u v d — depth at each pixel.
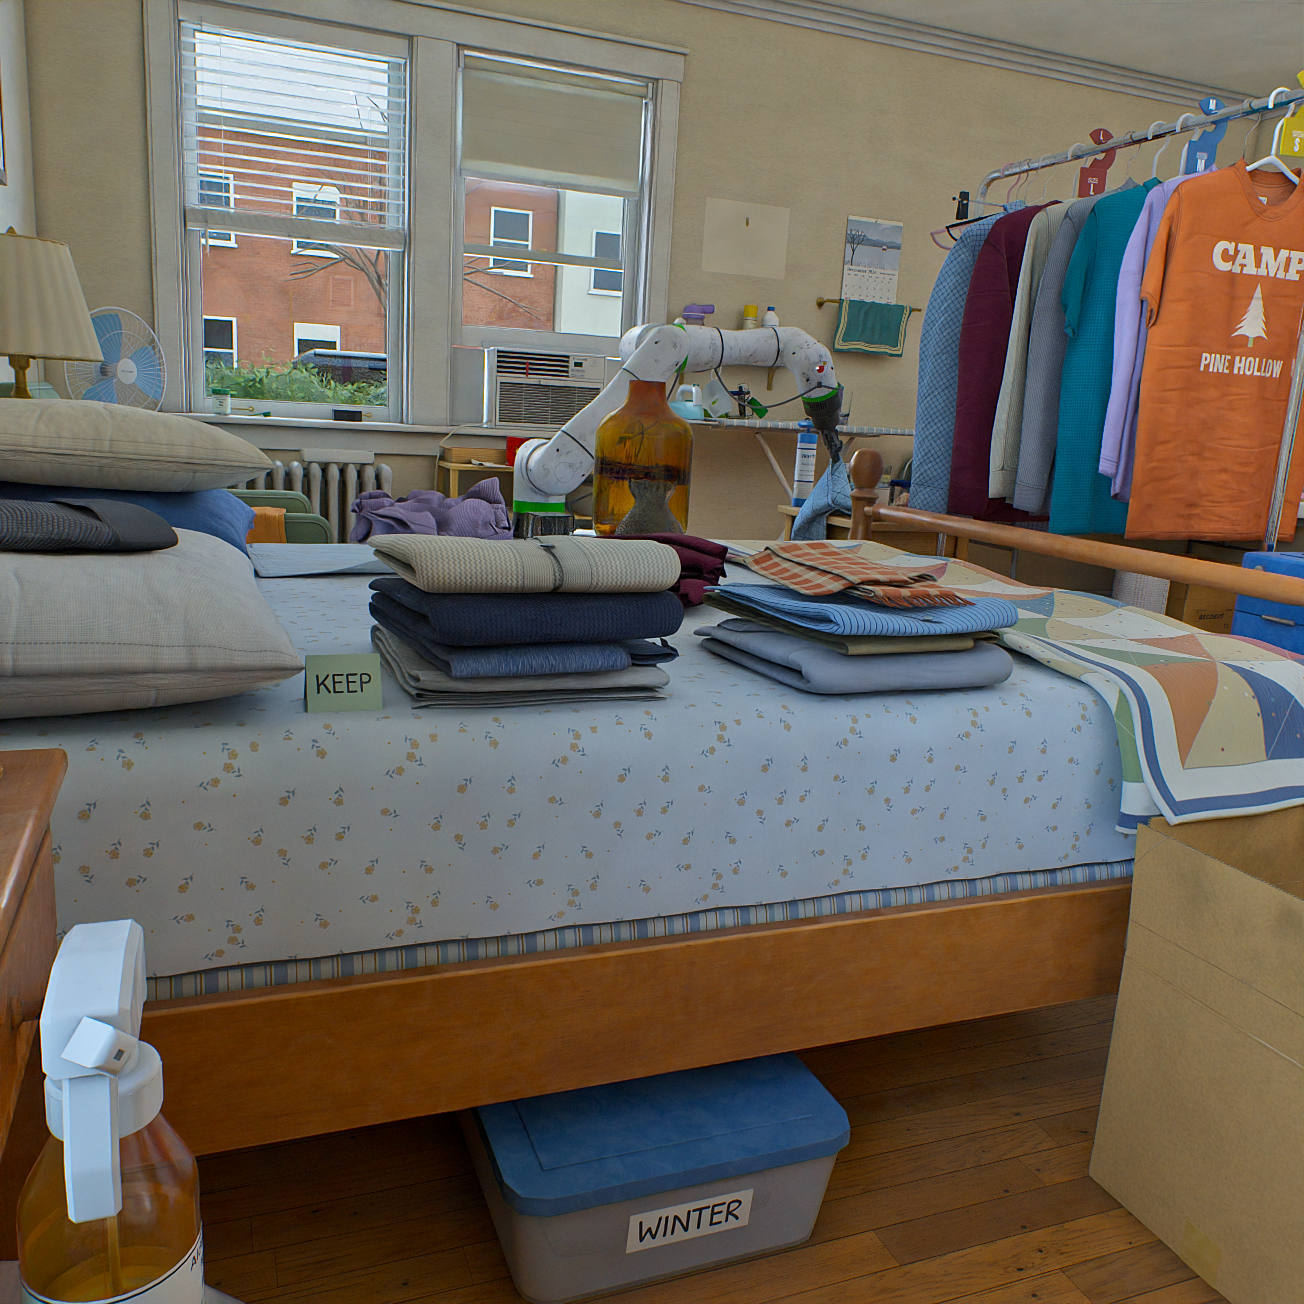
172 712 1.036
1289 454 1.995
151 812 0.950
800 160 4.685
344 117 4.045
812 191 4.735
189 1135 1.001
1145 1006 1.294
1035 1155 1.419
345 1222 1.235
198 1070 0.991
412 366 4.280
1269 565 1.817
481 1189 1.299
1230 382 2.076
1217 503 2.125
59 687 0.932
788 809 1.186
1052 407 2.275
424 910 1.065
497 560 1.072
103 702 0.960
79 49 3.691
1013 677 1.403
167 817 0.955
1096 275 2.169
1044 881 1.356
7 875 0.637
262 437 4.144
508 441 4.207
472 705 1.113
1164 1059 1.270
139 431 1.557
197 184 4.016
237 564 1.244
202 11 3.789
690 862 1.157
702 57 4.441
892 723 1.236
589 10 4.246
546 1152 1.143
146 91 3.769
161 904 0.969
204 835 0.974
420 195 4.151
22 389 2.201
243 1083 1.009
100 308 3.503
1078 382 2.210
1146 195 2.169
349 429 4.250
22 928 0.701
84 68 3.707
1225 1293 1.200
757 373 4.828
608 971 1.123
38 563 1.015
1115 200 2.146
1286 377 2.147
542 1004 1.104
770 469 4.953
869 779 1.222
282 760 0.997
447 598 1.075
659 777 1.121
